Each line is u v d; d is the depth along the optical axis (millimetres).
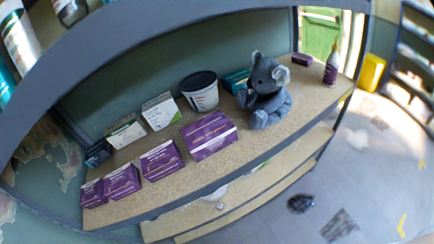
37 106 88
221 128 382
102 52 104
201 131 392
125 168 379
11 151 77
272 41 666
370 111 1212
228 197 658
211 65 631
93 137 574
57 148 375
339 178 923
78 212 337
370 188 718
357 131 1130
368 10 198
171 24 118
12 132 72
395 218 390
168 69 563
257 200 943
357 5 174
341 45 1355
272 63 327
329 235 657
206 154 389
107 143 507
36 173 229
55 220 194
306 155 688
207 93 482
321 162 1088
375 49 1246
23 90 68
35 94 81
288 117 425
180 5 108
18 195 118
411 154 589
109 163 477
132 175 361
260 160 383
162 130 529
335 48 361
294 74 582
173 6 107
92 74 426
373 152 902
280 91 374
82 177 460
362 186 772
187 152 430
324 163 1070
